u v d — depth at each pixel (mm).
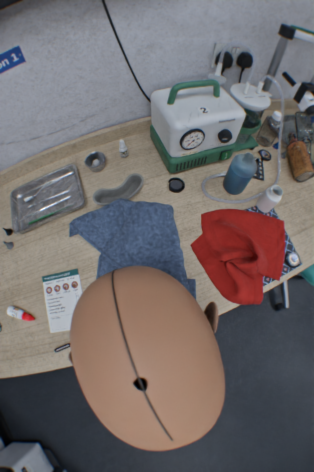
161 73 494
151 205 492
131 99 549
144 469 796
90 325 144
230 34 406
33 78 368
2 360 408
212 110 427
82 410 951
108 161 613
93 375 124
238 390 995
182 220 543
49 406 944
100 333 136
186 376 123
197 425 119
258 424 896
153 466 806
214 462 805
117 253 490
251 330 1123
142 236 495
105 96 508
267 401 953
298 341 1079
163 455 842
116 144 637
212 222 535
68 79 415
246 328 1129
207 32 393
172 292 167
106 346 129
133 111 594
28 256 510
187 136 442
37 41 289
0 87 342
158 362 122
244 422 911
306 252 510
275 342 1089
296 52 476
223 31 395
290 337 1093
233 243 501
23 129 486
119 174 595
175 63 473
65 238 528
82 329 146
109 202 561
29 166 583
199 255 509
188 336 140
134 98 549
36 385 991
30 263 503
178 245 493
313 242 520
